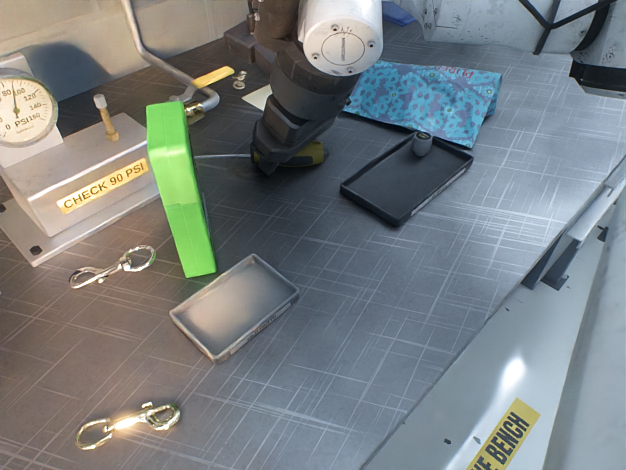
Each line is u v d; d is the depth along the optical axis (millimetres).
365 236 555
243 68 830
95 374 433
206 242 474
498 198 603
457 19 395
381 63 722
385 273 517
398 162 647
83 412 409
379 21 378
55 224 532
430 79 696
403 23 957
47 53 705
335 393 423
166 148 392
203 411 411
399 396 422
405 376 435
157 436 396
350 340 460
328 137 690
